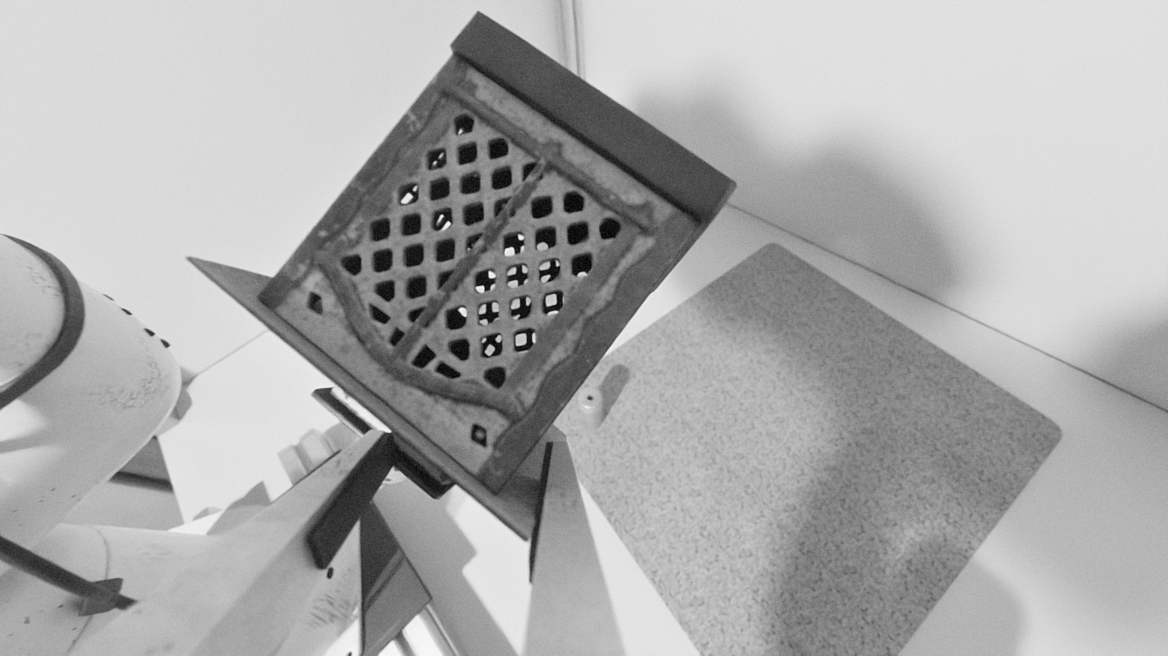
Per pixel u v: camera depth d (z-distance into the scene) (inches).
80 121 12.61
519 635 12.70
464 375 3.38
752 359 17.48
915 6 12.94
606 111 3.42
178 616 2.21
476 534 14.52
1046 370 16.19
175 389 6.64
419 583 12.22
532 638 2.20
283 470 16.54
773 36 16.43
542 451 5.30
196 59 13.66
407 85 19.08
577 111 3.44
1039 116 12.51
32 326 4.45
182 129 14.40
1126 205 12.37
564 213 3.47
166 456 17.36
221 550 2.62
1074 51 11.23
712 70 19.20
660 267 3.34
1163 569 12.23
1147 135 11.24
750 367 17.27
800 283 19.65
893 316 18.28
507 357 3.38
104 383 5.29
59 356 4.68
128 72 12.75
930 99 14.15
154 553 7.81
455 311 6.59
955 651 11.59
